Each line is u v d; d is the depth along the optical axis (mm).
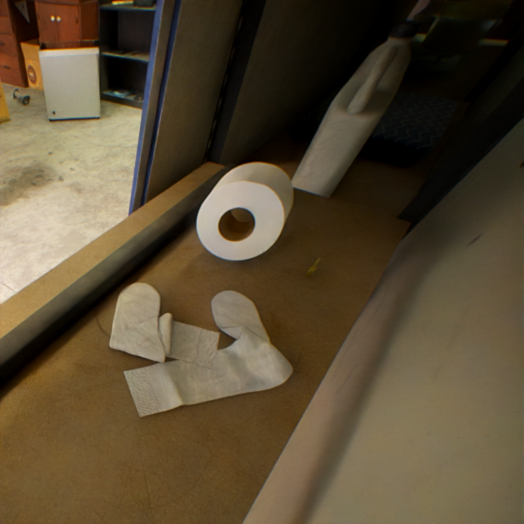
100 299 450
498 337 238
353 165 832
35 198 2380
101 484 308
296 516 328
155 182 664
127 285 479
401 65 565
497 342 235
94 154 2806
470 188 580
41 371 391
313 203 594
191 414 349
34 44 3855
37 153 2870
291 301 445
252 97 766
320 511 294
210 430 337
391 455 256
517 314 236
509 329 233
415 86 1182
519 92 396
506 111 411
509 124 416
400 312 465
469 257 381
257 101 803
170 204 614
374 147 824
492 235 365
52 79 3017
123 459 322
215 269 493
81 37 3145
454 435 211
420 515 192
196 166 769
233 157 924
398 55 560
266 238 444
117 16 3239
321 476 339
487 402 205
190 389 365
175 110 557
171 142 613
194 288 469
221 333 416
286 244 523
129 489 305
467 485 177
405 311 450
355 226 545
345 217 563
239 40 548
